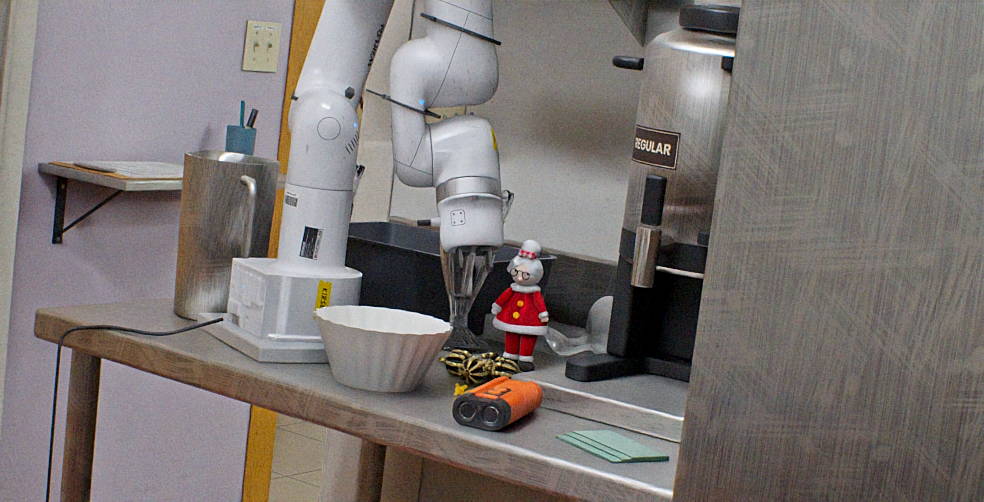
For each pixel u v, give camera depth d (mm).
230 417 4239
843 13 1403
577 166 2541
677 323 2072
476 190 2068
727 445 1478
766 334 1454
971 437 1356
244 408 4275
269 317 2038
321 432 5570
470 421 1808
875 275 1397
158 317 2185
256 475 4344
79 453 2163
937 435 1372
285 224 2080
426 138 2082
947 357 1365
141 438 4001
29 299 3655
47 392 3741
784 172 1439
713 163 1886
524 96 2588
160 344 2028
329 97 2060
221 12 3972
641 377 2039
